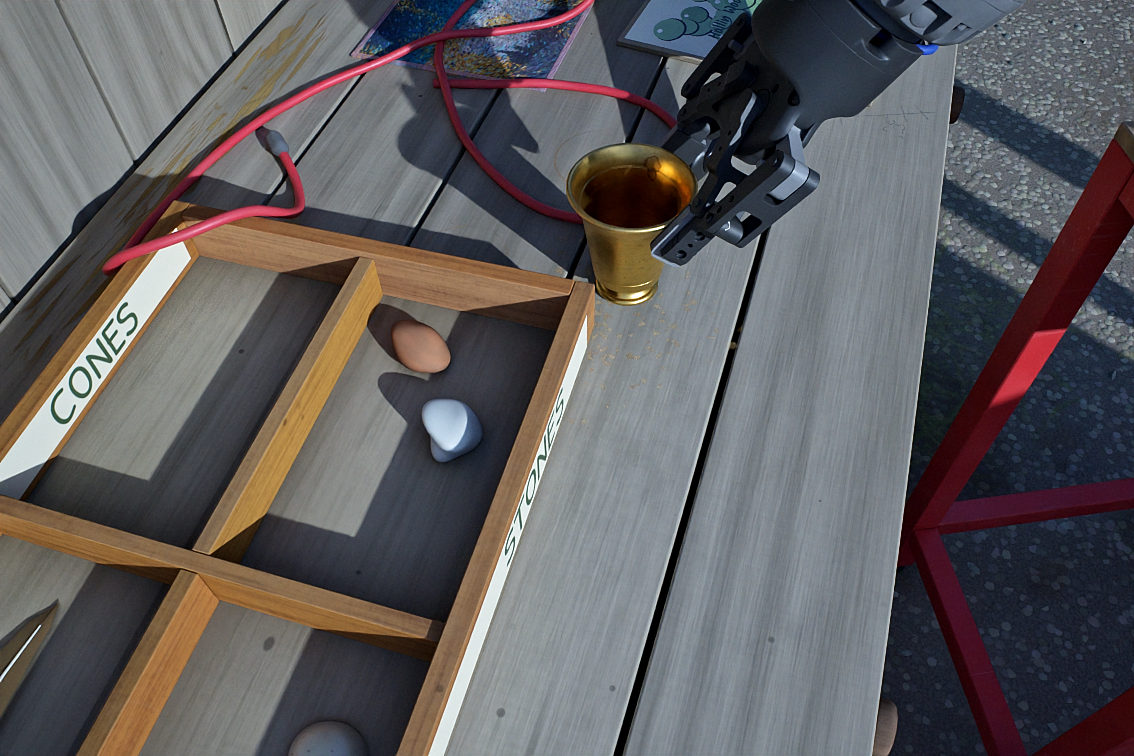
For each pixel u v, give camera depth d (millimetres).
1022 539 1329
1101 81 1975
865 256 605
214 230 580
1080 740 857
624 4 789
